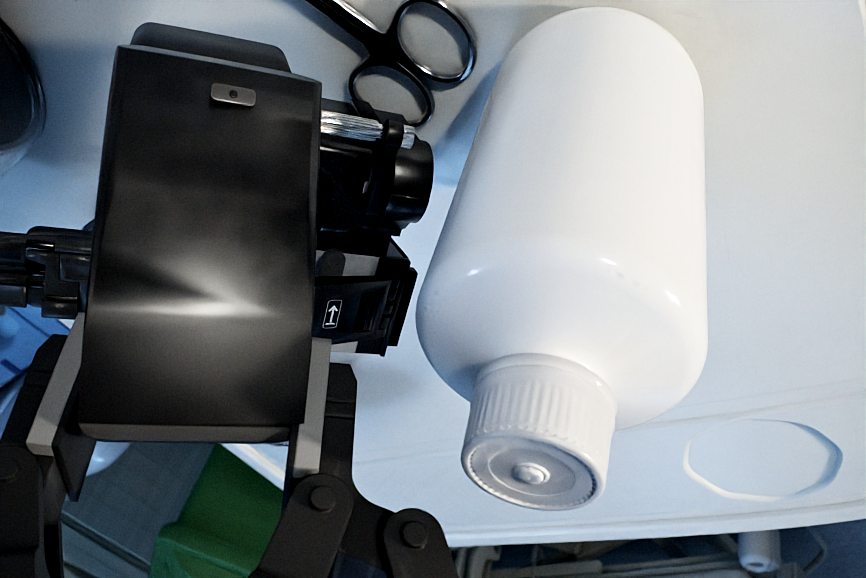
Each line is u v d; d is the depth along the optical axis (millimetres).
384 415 384
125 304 137
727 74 202
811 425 305
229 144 151
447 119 237
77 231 188
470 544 472
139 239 140
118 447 813
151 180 143
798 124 208
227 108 152
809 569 1951
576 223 131
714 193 233
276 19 225
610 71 166
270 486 1263
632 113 156
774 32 190
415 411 373
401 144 180
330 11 214
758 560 1217
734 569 1314
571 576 1569
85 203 314
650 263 129
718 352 286
